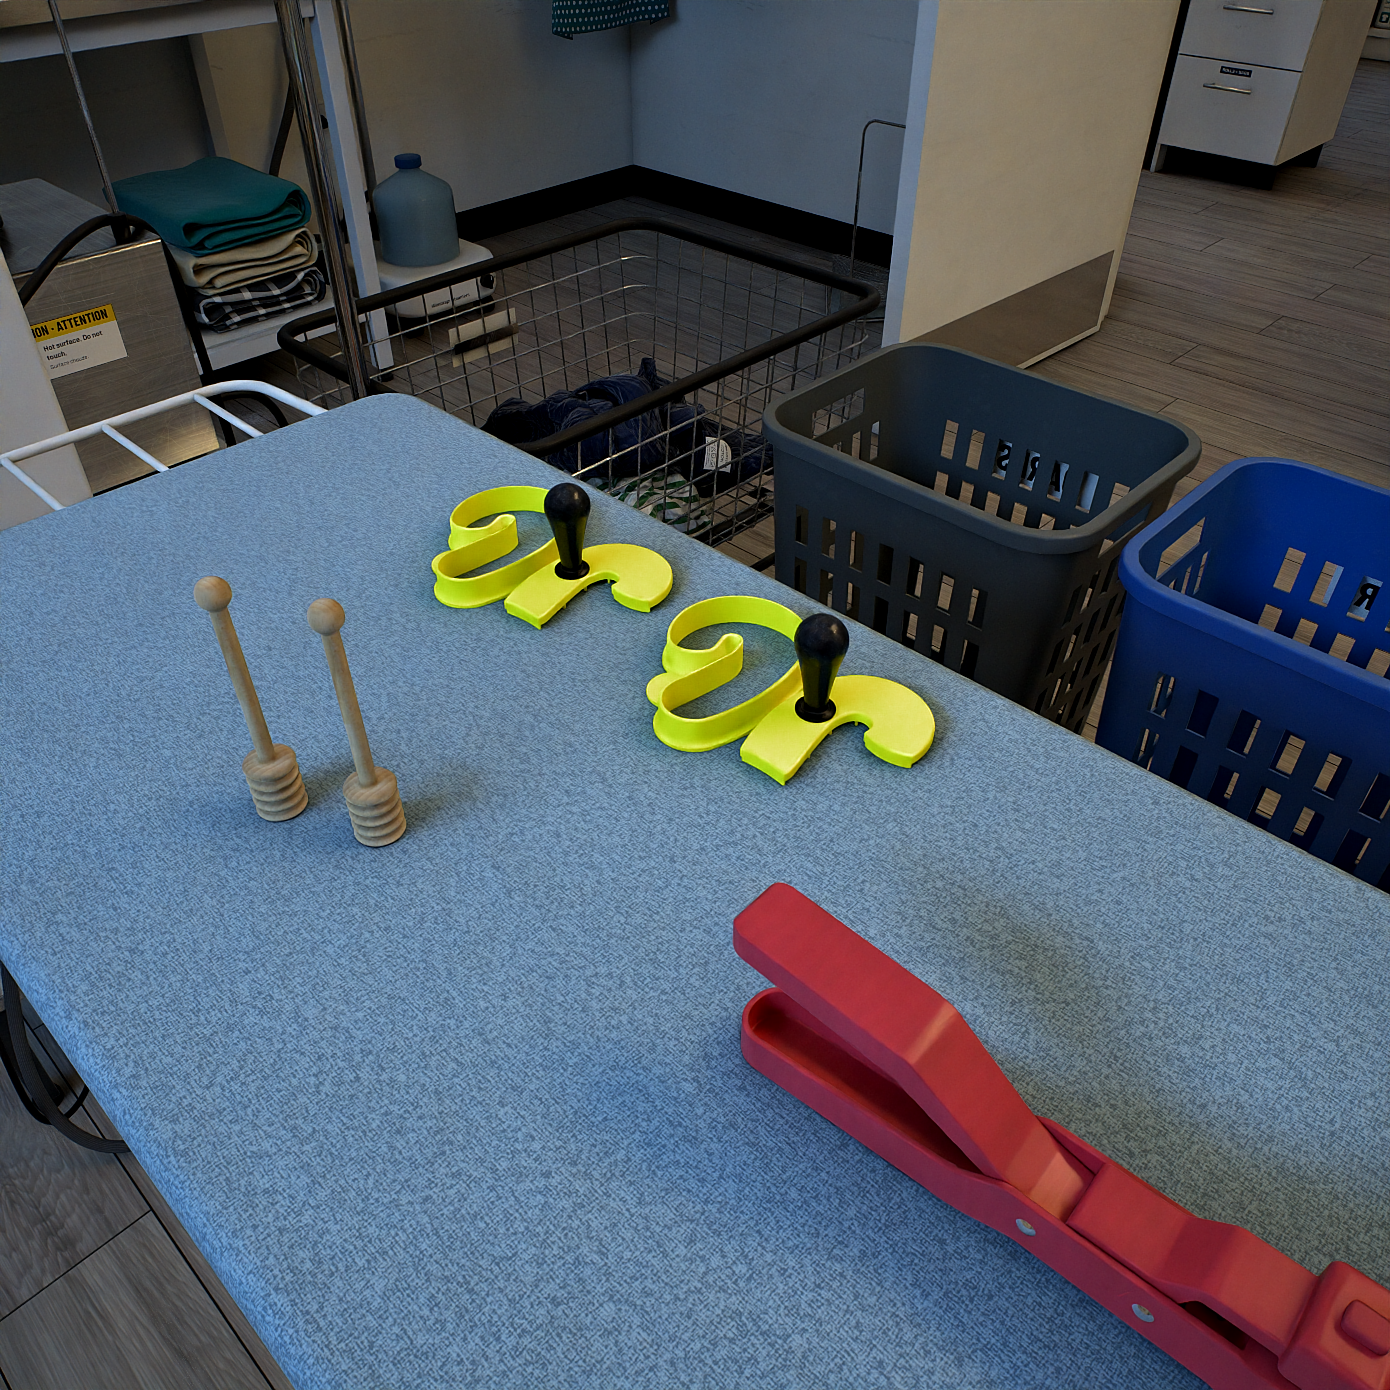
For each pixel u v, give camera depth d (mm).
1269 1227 327
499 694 516
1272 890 425
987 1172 308
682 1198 335
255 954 404
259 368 2923
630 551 593
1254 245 3642
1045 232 2653
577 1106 358
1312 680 1016
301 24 1046
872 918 415
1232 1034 377
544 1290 315
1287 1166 342
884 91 3216
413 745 489
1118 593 1371
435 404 2755
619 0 3377
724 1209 332
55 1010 388
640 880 430
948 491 1607
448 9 3277
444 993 391
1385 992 390
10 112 2626
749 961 336
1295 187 4136
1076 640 1342
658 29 3673
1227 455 2543
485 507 633
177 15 2161
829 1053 367
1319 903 420
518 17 3448
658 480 1534
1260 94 3907
